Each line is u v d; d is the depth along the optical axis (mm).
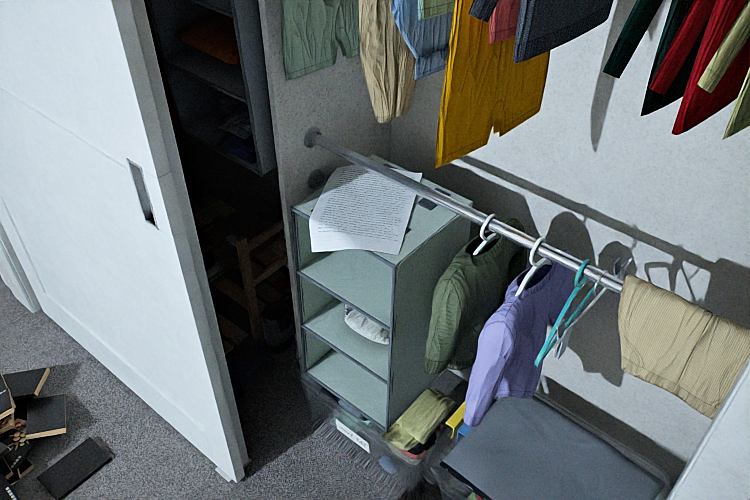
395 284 1397
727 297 1435
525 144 1571
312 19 1282
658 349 1181
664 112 1313
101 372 2234
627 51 777
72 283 1993
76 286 1982
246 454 1956
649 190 1423
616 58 771
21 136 1604
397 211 1492
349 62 1574
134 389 2139
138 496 1912
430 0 1059
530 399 1810
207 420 1794
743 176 1278
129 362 2039
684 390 1186
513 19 1007
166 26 1537
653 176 1400
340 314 1776
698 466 676
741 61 872
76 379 2212
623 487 1619
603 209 1524
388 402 1656
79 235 1710
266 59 1381
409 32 1136
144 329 1766
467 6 998
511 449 1703
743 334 1094
